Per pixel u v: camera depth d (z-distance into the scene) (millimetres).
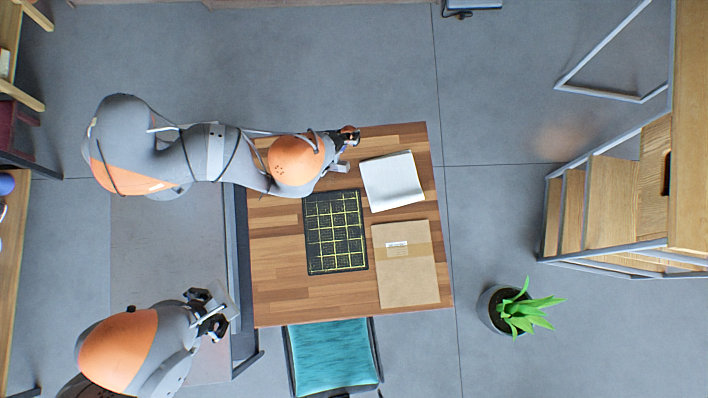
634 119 2442
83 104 2478
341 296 1522
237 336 2039
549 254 2227
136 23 2582
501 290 2039
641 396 2147
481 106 2463
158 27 2576
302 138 1035
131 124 924
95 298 2257
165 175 961
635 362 2179
